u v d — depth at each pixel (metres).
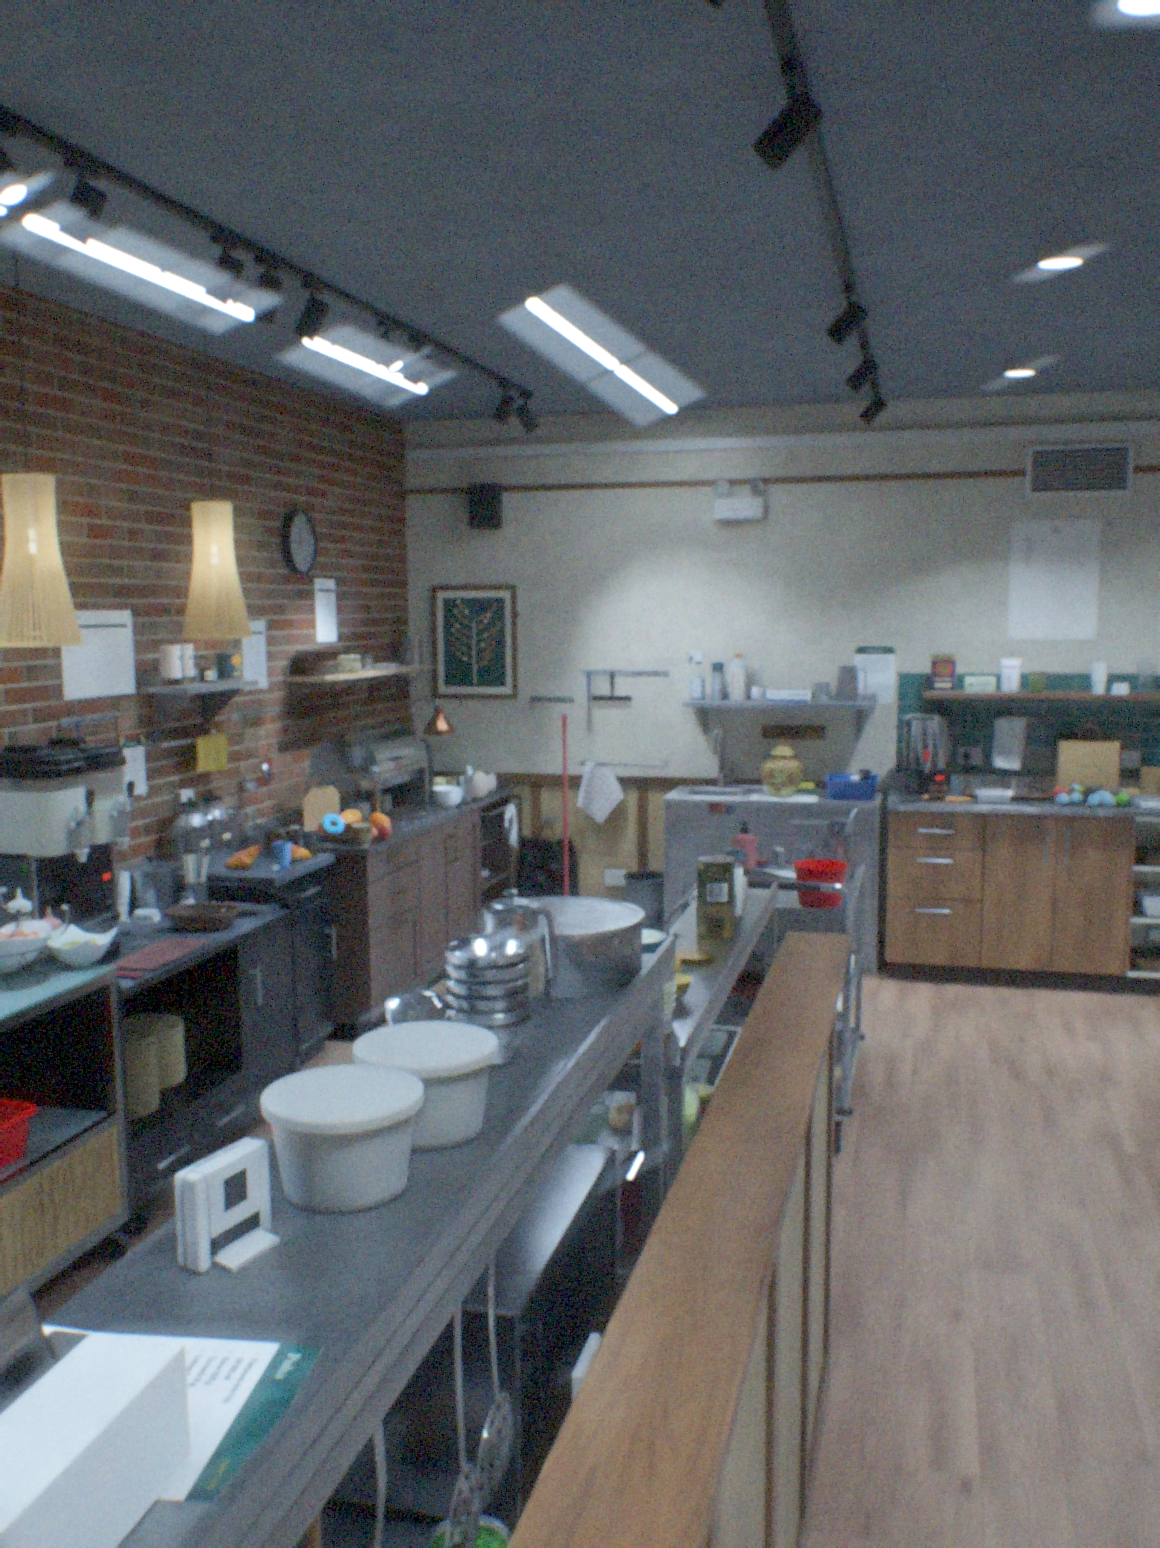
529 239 3.851
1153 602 6.721
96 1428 0.635
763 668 7.247
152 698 5.196
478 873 7.090
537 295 4.437
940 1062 5.508
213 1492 0.689
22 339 4.413
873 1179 4.384
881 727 7.132
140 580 5.105
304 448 6.391
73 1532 0.614
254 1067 4.666
